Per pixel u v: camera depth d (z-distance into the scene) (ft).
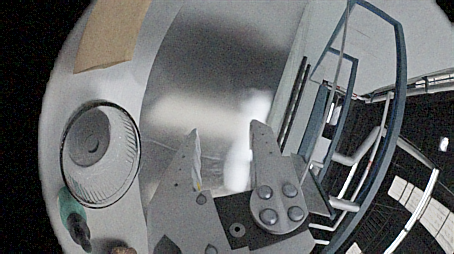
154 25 0.333
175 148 0.755
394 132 1.754
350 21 3.132
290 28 1.043
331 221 28.530
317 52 4.419
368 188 2.058
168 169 0.208
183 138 0.777
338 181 32.377
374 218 17.112
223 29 0.648
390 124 1.824
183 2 0.374
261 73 1.047
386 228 13.630
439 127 7.715
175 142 0.742
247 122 1.151
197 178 0.248
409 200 11.335
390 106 19.506
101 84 0.235
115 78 0.296
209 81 0.762
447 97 4.947
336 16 2.121
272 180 0.183
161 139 0.665
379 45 3.454
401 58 1.423
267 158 0.211
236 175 1.296
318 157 9.502
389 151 1.826
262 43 0.914
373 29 2.815
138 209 0.611
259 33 0.847
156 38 0.396
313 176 3.228
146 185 0.652
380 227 14.983
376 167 1.995
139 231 0.606
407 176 13.262
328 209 1.887
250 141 0.344
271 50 1.012
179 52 0.542
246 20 0.715
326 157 4.869
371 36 3.262
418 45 1.720
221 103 0.895
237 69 0.871
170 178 0.194
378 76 5.799
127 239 0.471
